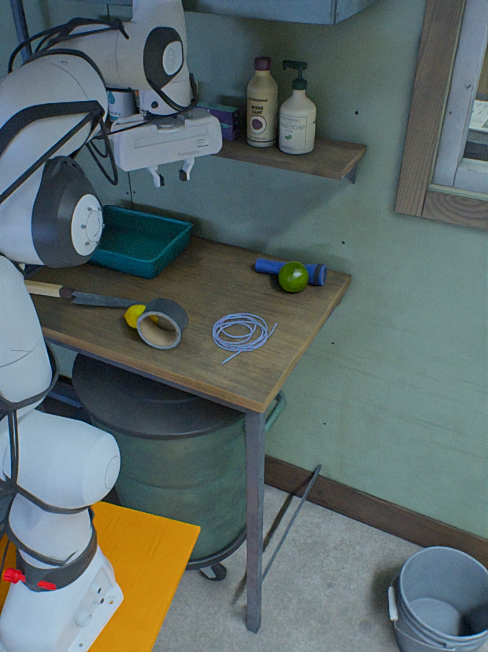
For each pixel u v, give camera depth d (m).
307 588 1.801
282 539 1.725
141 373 1.286
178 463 1.434
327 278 1.480
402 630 1.604
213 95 1.402
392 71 1.196
